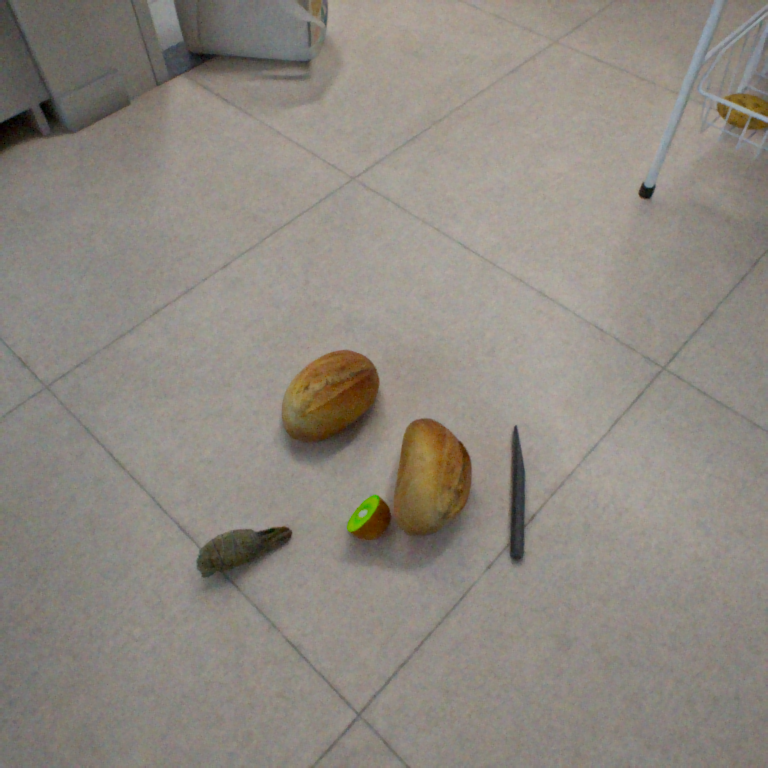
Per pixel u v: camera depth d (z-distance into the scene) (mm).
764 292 1029
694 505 832
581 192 1165
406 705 709
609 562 793
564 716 701
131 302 1035
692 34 1449
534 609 763
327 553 804
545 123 1278
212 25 1368
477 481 855
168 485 858
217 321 1011
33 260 1090
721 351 966
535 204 1149
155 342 990
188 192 1179
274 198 1167
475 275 1057
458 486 779
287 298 1036
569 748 684
